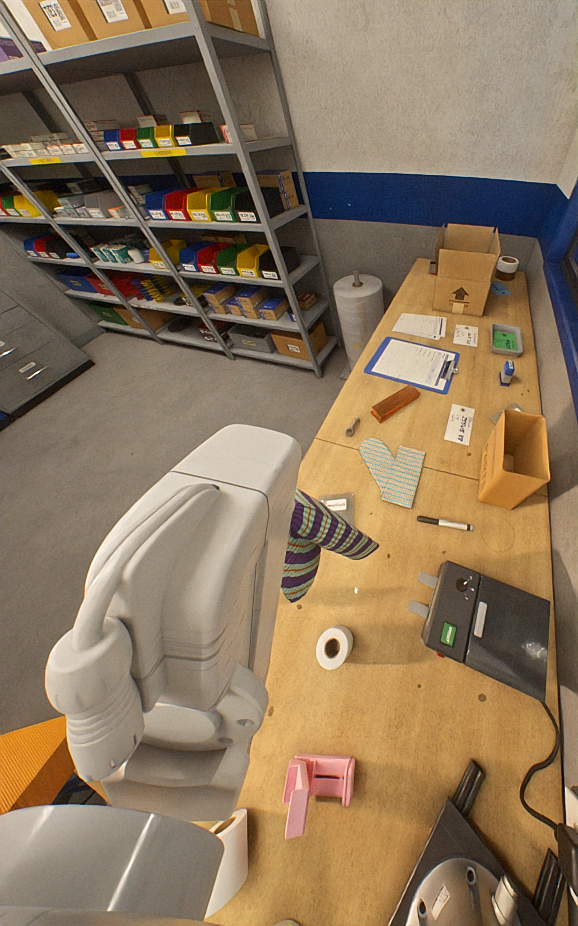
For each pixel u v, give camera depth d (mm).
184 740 85
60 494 1491
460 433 753
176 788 85
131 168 1586
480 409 810
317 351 2139
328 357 2312
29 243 1961
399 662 436
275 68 1034
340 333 2292
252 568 79
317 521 215
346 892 286
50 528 1360
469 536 575
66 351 2069
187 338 2346
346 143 1222
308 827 319
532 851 304
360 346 1807
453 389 865
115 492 1507
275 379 2142
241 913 275
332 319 2169
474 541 568
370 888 288
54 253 1871
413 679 421
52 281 2178
